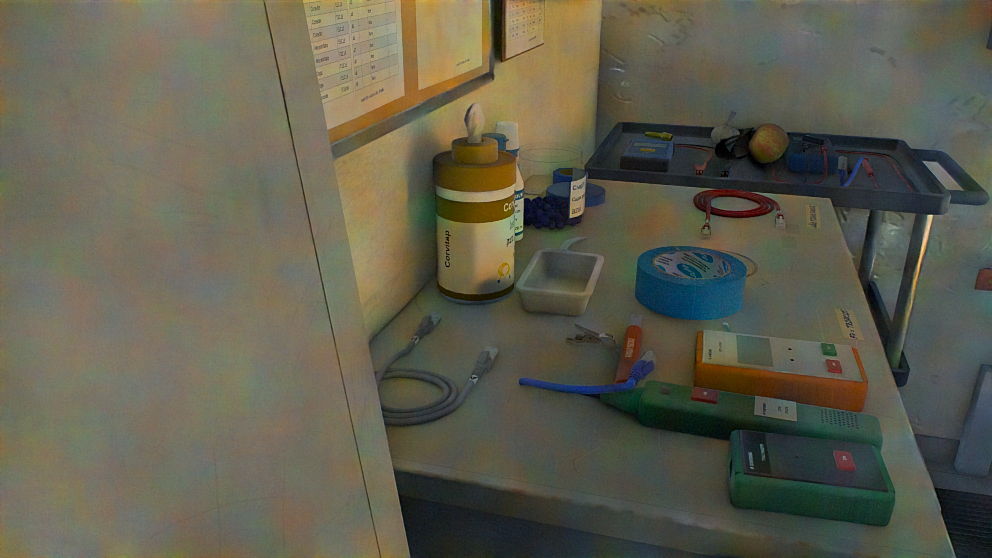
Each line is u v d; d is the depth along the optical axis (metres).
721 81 1.772
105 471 0.242
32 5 0.217
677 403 0.584
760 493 0.500
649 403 0.589
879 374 0.676
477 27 0.909
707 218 1.061
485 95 1.006
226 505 0.300
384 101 0.685
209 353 0.291
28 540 0.215
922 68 1.645
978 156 1.677
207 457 0.289
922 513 0.505
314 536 0.361
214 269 0.294
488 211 0.772
